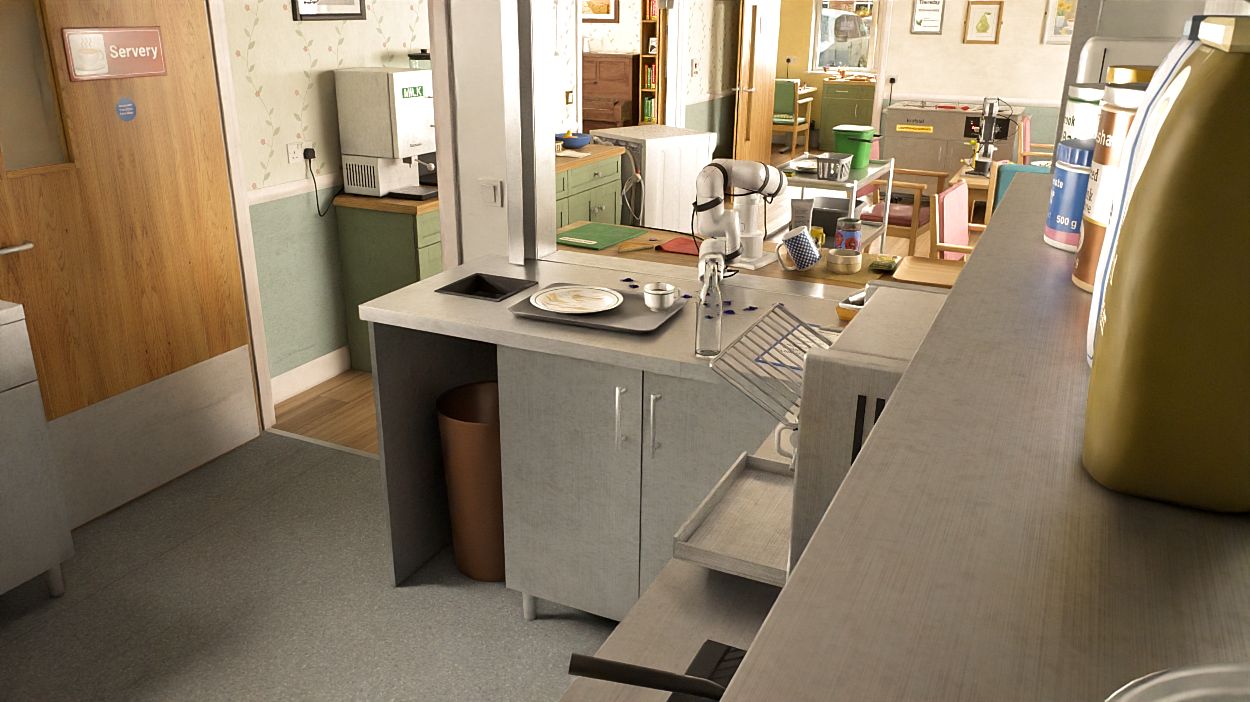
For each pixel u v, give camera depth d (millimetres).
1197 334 386
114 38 3073
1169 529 394
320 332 4478
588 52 9645
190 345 3541
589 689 1154
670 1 7732
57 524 2785
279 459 3755
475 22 2926
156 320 3389
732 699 296
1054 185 852
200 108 3417
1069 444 470
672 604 1320
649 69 9451
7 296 2895
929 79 8565
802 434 1175
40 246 2964
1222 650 320
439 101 3050
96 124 3068
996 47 8250
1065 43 7997
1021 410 510
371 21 4460
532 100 2915
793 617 335
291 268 4245
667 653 1220
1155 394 400
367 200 4302
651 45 9409
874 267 2958
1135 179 409
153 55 3209
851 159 4642
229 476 3618
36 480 2705
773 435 1841
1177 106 381
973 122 7811
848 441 1151
